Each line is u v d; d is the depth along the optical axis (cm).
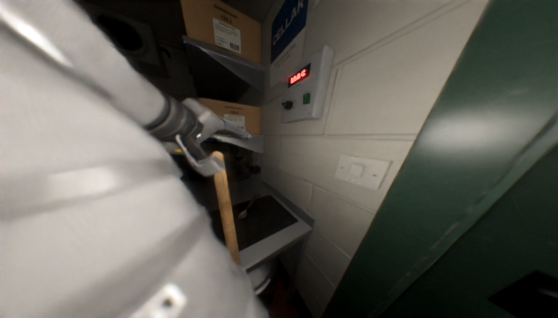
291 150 45.3
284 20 37.4
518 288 18.0
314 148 35.3
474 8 12.8
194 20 38.2
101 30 81.9
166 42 118.6
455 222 15.0
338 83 26.6
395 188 19.5
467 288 22.2
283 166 52.2
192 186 71.3
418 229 17.9
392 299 22.4
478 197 13.4
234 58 45.6
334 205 32.2
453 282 23.5
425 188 16.7
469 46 12.5
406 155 18.0
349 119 25.5
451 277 23.6
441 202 15.7
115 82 6.2
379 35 19.5
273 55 45.4
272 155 59.8
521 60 10.6
